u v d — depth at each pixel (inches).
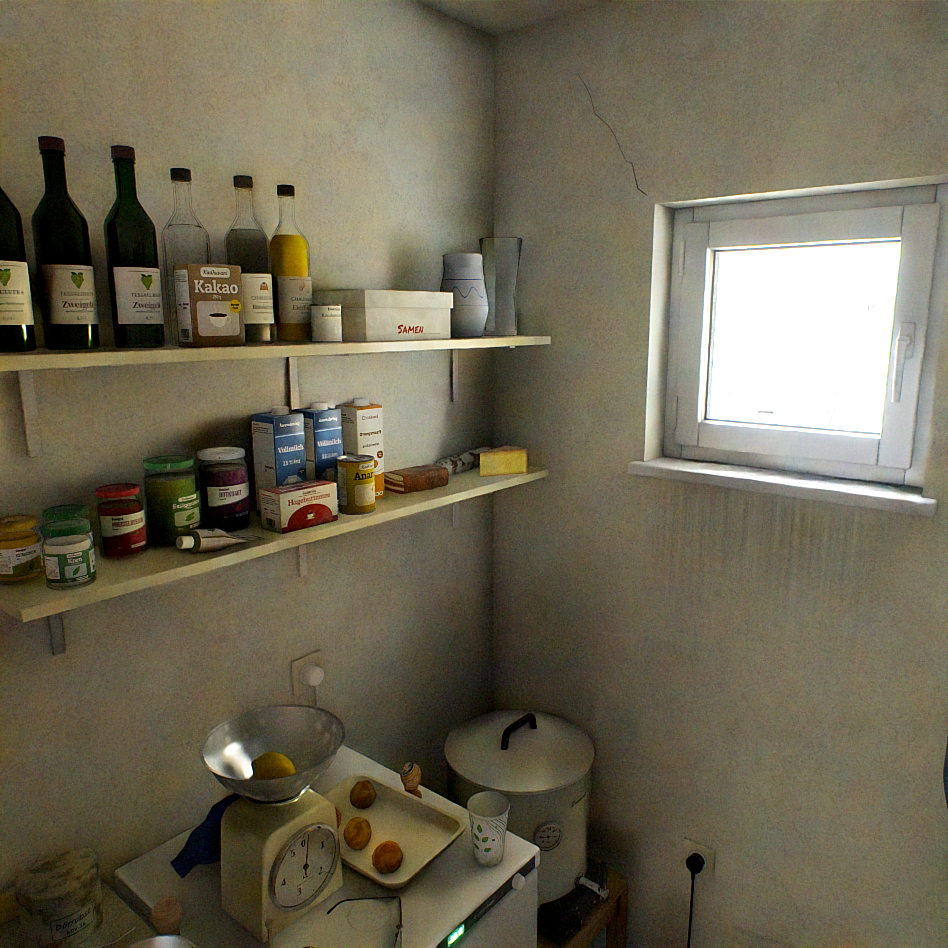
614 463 75.67
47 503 49.56
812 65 59.03
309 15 60.06
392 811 61.31
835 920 68.58
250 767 51.30
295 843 48.89
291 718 53.80
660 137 67.55
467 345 66.19
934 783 61.53
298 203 61.46
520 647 87.24
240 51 55.96
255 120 57.59
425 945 48.33
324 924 50.02
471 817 54.72
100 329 50.76
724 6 62.44
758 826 71.93
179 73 52.69
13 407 47.31
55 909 47.21
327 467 61.06
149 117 51.49
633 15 67.38
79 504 48.66
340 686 71.72
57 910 47.31
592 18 69.85
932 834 62.24
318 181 62.68
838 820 66.99
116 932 49.40
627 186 70.24
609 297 73.17
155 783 58.09
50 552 43.28
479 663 88.27
